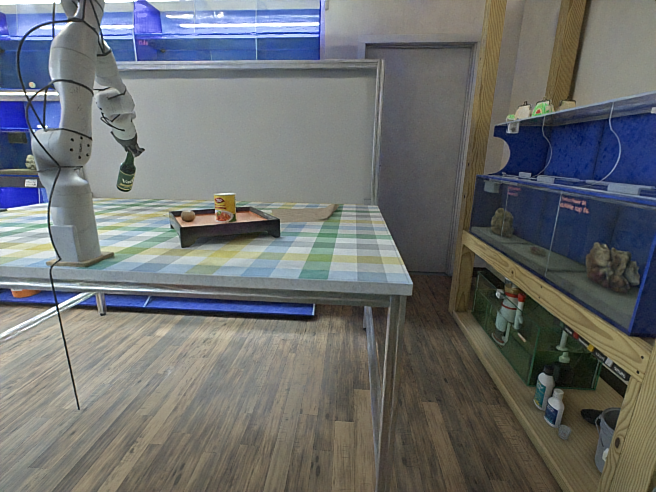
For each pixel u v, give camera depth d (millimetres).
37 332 2129
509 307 1895
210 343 2033
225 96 1946
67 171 872
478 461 1270
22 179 2438
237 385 1668
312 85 1890
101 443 1325
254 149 2010
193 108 1979
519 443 1352
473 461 1269
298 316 2352
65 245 858
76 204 846
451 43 2735
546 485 1180
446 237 3223
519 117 1792
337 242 1143
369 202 1995
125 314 2381
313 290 809
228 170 2057
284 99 1922
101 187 2156
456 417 1483
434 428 1421
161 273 833
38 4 2889
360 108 1900
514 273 1539
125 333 2132
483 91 2028
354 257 978
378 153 1917
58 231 850
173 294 856
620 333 938
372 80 1857
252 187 2071
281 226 1384
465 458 1282
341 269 873
